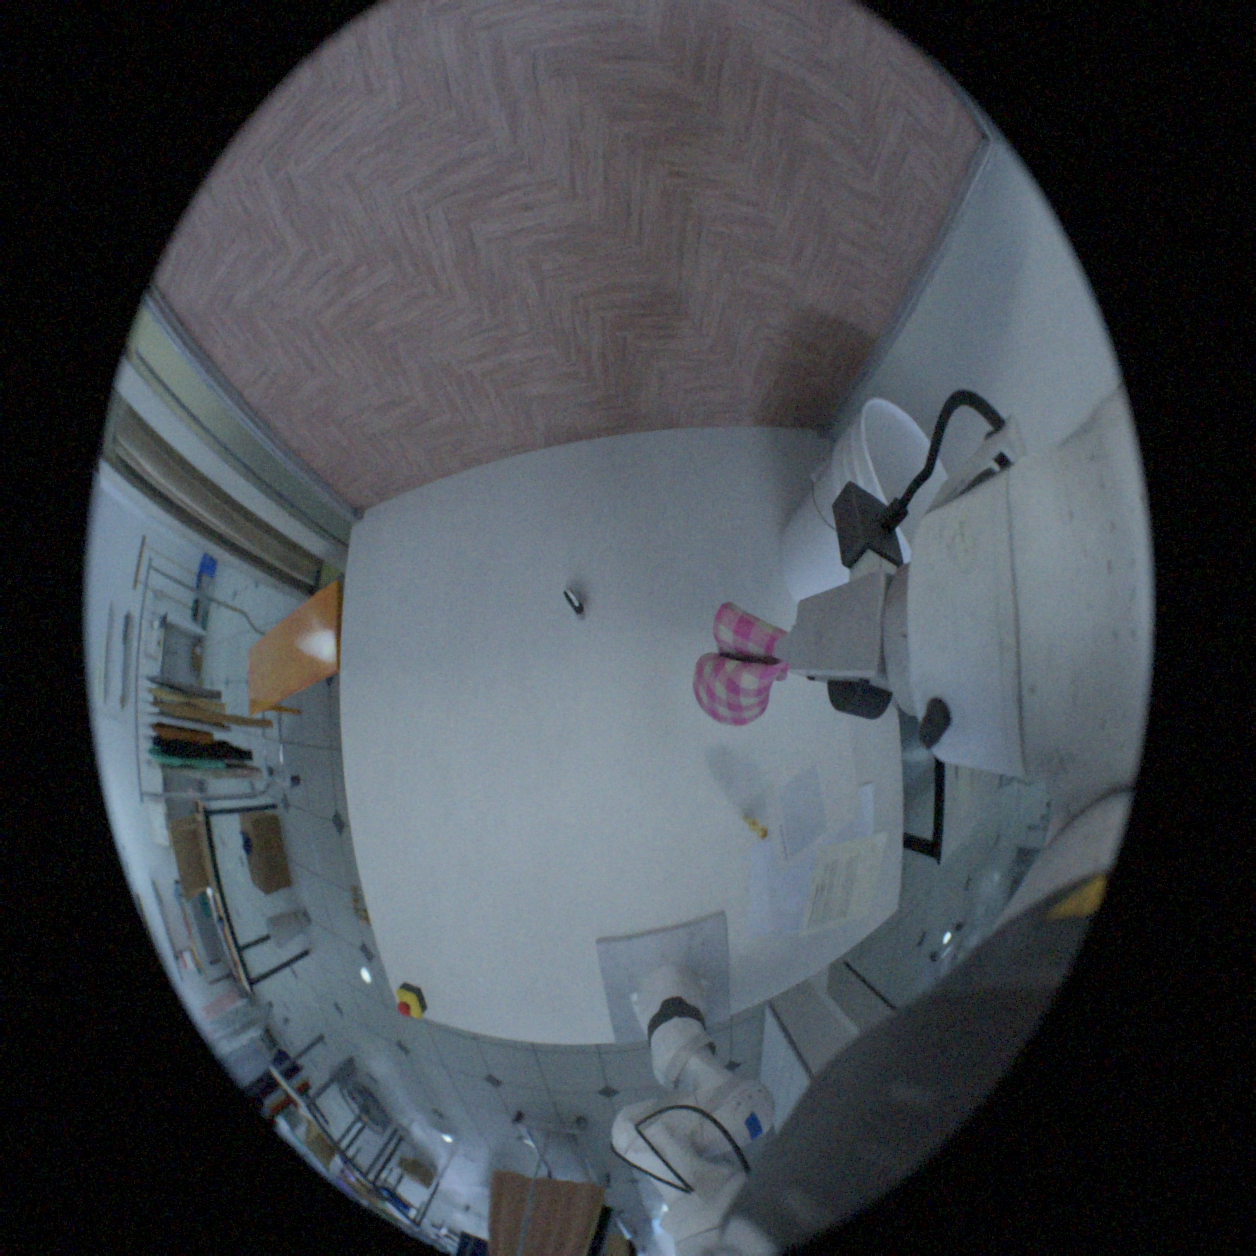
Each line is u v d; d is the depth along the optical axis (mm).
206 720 530
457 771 601
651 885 555
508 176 226
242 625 1457
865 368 547
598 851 572
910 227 194
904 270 283
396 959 469
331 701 1371
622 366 588
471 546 710
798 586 641
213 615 1472
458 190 218
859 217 237
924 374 455
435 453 670
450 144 154
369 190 147
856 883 523
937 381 418
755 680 271
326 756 1295
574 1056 954
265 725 1025
